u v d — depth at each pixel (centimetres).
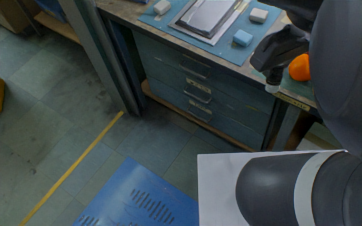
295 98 86.1
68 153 170.8
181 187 155.3
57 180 163.3
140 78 171.8
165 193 154.1
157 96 165.5
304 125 149.2
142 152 167.1
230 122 136.5
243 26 101.2
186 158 163.0
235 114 128.3
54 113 185.2
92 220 151.1
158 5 106.4
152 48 127.3
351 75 12.5
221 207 75.9
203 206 76.4
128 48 150.1
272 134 135.5
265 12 100.1
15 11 204.0
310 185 32.2
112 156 167.5
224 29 100.4
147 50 131.2
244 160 81.5
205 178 80.0
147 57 136.1
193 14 104.1
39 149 173.7
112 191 157.1
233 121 134.1
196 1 107.6
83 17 118.1
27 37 220.3
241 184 42.0
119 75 147.9
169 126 173.7
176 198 152.4
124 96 166.7
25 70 204.6
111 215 151.0
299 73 84.4
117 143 171.2
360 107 12.4
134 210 151.2
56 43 214.9
